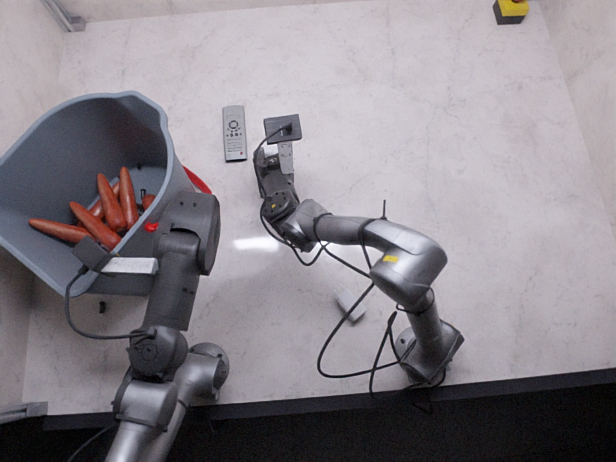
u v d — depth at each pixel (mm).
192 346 827
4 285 787
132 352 520
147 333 517
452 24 1067
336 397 808
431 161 951
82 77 1031
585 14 916
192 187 866
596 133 921
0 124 807
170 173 662
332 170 947
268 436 1536
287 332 843
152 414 499
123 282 722
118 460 463
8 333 787
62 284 622
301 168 949
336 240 508
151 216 652
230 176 945
